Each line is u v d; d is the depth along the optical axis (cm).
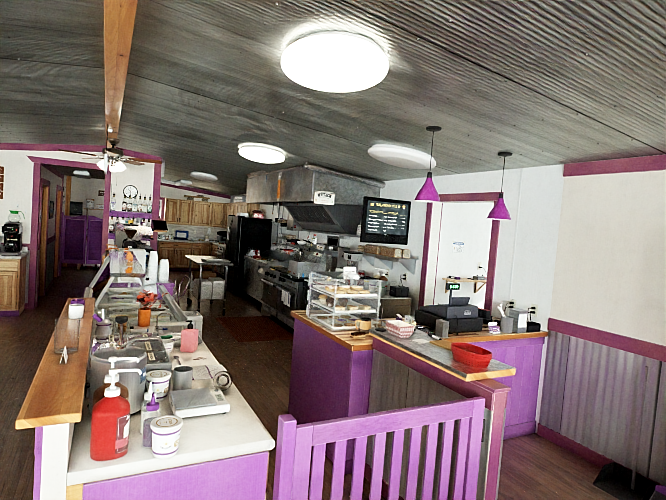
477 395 216.8
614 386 335.1
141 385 176.5
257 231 973.8
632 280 328.2
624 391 328.5
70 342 200.5
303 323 375.6
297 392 380.3
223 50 259.9
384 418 182.0
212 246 1327.5
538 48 198.4
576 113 267.0
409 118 328.4
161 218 1316.9
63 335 210.3
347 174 594.0
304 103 335.7
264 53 254.6
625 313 331.5
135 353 176.3
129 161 643.9
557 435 374.3
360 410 306.7
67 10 230.1
